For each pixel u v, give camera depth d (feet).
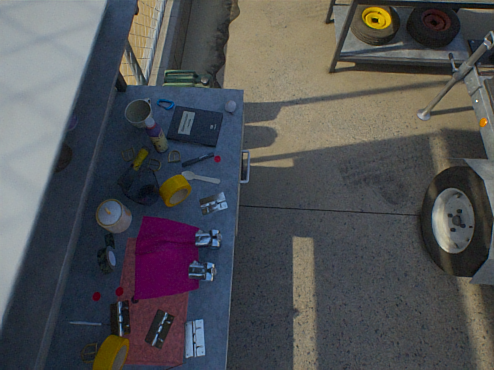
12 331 1.858
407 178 6.818
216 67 8.067
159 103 4.168
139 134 3.976
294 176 6.838
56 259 2.028
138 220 3.525
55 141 1.047
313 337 5.575
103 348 2.690
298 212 6.512
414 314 5.723
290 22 8.719
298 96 7.697
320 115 7.474
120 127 4.018
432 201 5.969
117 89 4.207
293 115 7.473
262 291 5.891
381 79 7.913
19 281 1.972
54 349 3.006
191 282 3.241
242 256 6.152
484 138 5.634
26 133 1.040
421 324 5.656
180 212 3.563
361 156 7.034
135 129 4.006
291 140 7.199
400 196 6.650
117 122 4.049
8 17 1.205
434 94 7.726
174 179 3.337
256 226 6.394
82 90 2.577
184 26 8.239
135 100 3.868
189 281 3.241
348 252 6.180
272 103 7.613
